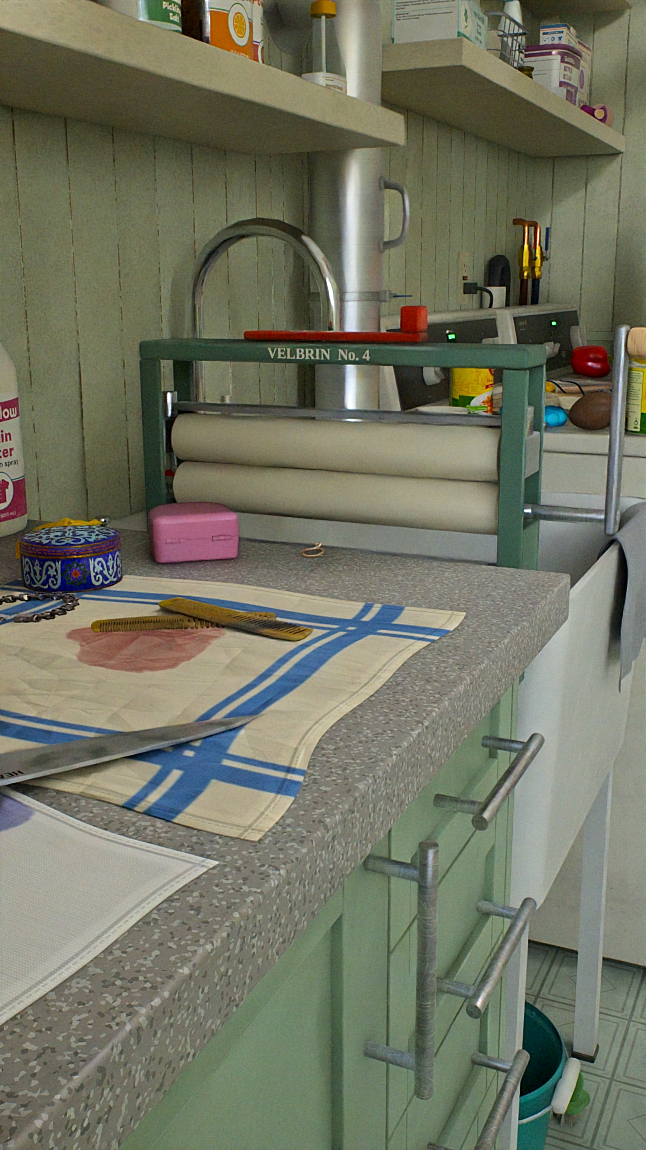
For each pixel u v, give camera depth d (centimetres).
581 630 110.5
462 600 84.5
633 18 282.1
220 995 41.8
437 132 230.1
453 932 88.1
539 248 295.8
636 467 169.0
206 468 112.3
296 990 60.6
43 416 125.3
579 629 109.4
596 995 165.5
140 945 40.7
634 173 290.3
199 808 51.1
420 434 101.6
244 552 99.9
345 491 105.4
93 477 134.9
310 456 106.1
